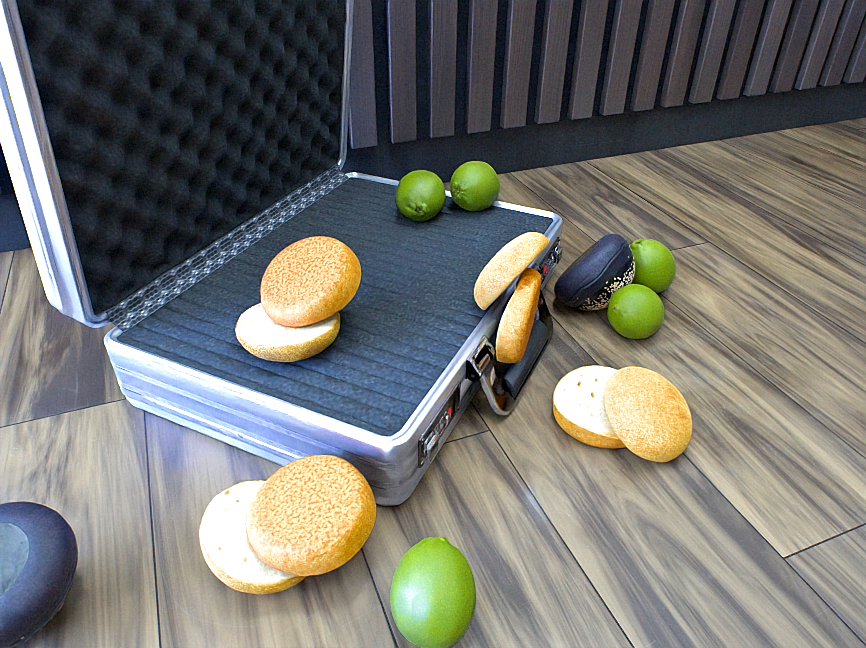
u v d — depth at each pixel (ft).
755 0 3.631
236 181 2.436
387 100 3.215
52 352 2.357
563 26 3.291
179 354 1.954
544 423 2.082
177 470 1.912
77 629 1.518
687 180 3.650
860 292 2.723
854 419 2.106
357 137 3.207
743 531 1.753
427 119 3.348
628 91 3.710
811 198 3.471
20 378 2.240
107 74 1.739
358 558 1.678
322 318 1.865
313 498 1.563
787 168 3.803
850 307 2.631
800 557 1.689
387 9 2.945
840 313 2.596
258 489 1.625
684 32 3.573
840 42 4.029
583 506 1.817
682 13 3.520
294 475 1.629
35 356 2.338
